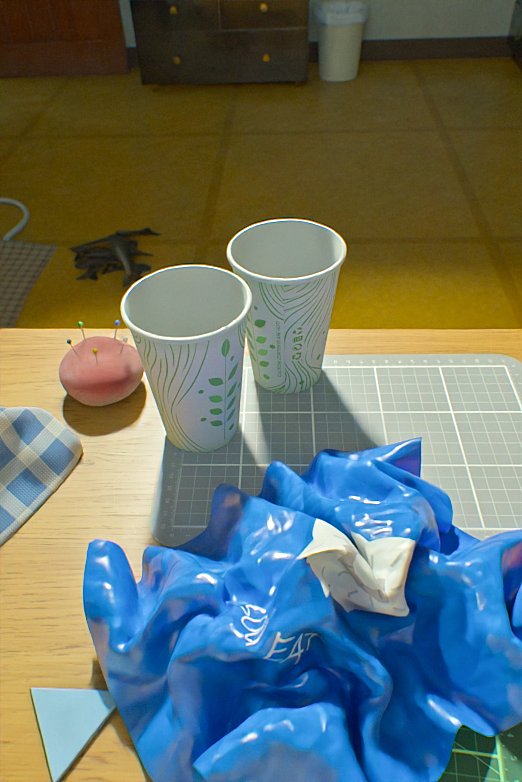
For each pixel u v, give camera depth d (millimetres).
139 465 444
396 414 466
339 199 2262
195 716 296
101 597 329
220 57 3007
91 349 484
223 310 433
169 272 421
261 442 452
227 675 312
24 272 1981
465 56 3359
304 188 2337
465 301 1782
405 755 298
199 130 2792
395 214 2165
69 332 560
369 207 2209
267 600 319
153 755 298
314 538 314
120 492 427
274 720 273
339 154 2544
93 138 2776
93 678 336
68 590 375
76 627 358
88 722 317
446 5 3214
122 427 471
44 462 427
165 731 301
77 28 3263
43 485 427
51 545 398
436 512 376
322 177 2398
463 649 311
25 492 419
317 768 261
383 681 291
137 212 2255
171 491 423
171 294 430
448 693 318
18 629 358
